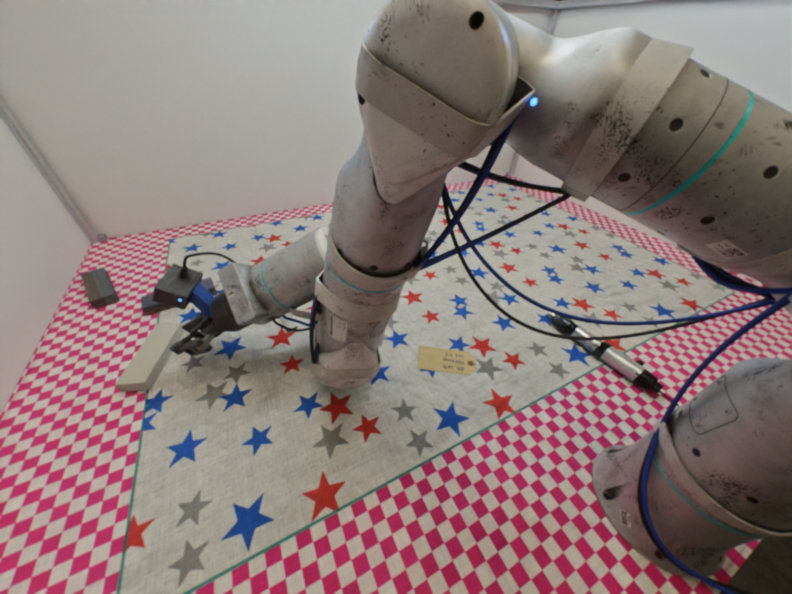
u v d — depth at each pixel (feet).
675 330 2.317
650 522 1.177
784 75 2.419
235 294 1.495
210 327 1.673
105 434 1.576
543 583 1.187
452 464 1.516
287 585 1.159
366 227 0.887
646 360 2.078
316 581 1.170
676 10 2.861
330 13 2.845
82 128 2.560
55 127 2.488
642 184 0.738
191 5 2.431
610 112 0.668
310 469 1.475
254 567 1.196
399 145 0.668
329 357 1.408
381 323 1.291
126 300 2.380
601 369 2.006
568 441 1.625
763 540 3.221
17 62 2.217
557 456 1.563
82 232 2.912
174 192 3.123
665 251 3.261
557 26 3.839
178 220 3.290
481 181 0.892
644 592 1.176
